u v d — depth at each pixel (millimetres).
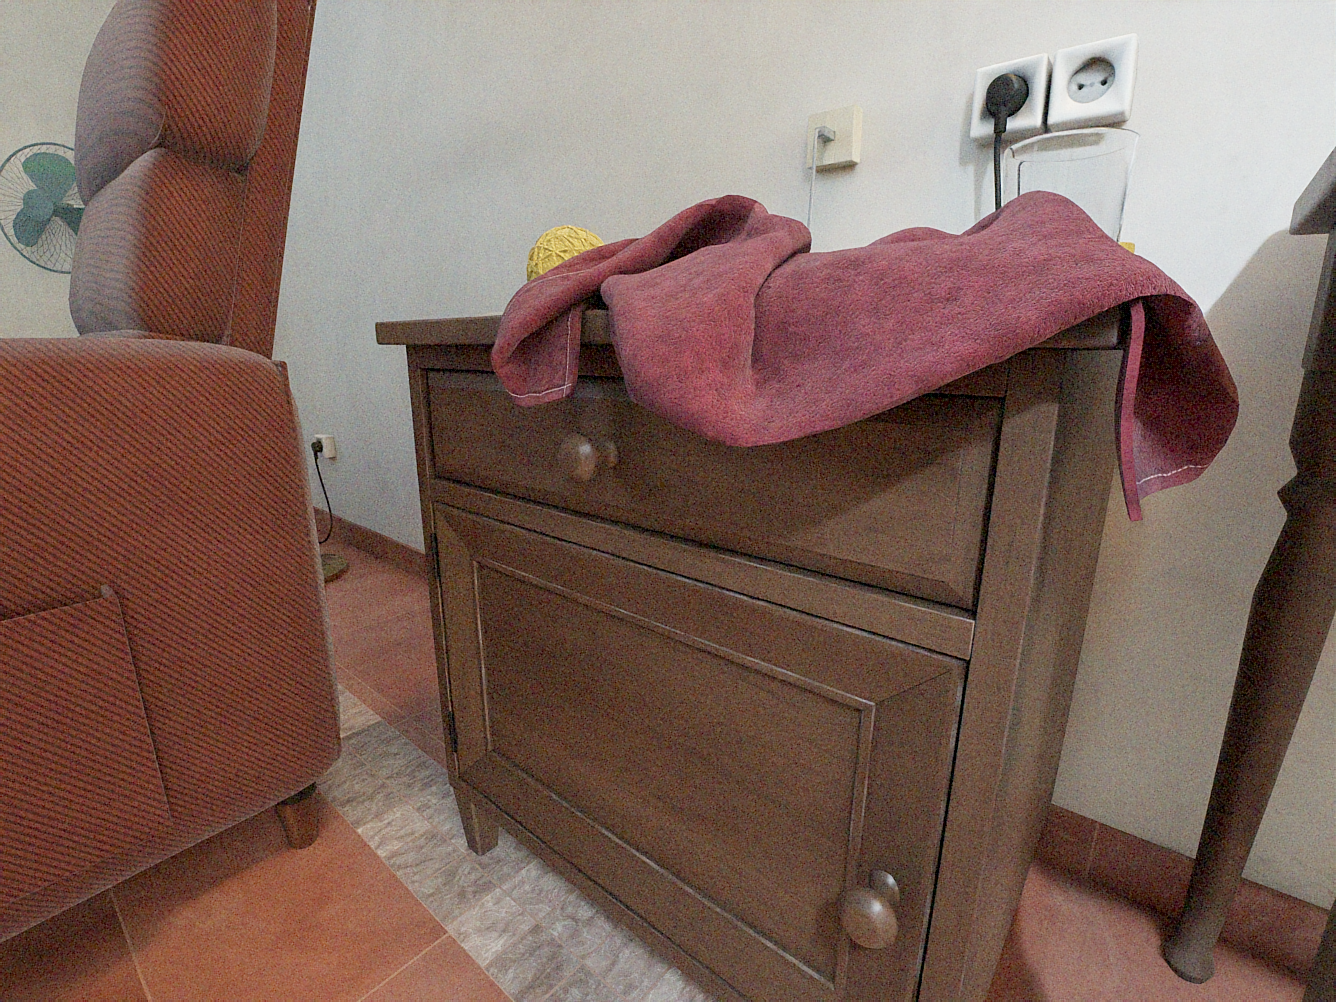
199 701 592
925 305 264
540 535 524
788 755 413
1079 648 626
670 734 485
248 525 605
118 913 646
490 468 552
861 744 369
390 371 1550
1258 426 545
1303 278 508
